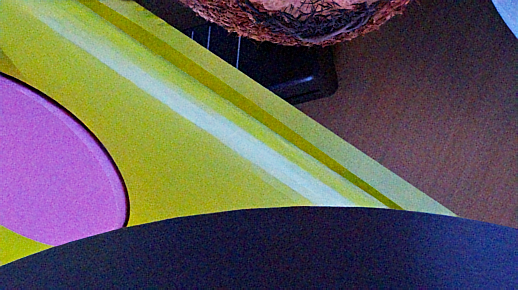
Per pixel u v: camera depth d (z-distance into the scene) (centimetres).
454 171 42.6
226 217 5.8
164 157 16.0
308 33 36.3
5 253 16.5
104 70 16.2
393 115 43.6
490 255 5.3
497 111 42.5
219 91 17.9
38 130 15.7
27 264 5.8
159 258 5.3
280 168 16.2
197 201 15.9
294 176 16.2
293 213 5.8
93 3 17.9
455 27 43.5
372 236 5.4
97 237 5.9
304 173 16.3
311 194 16.1
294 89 43.1
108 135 16.0
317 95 44.1
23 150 15.7
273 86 42.7
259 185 16.0
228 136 16.2
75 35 16.3
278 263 5.0
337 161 17.6
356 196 16.4
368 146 43.7
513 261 5.3
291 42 37.5
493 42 43.0
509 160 42.0
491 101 42.6
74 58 16.2
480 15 43.3
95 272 5.3
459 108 42.9
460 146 42.7
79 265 5.5
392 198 17.5
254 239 5.4
